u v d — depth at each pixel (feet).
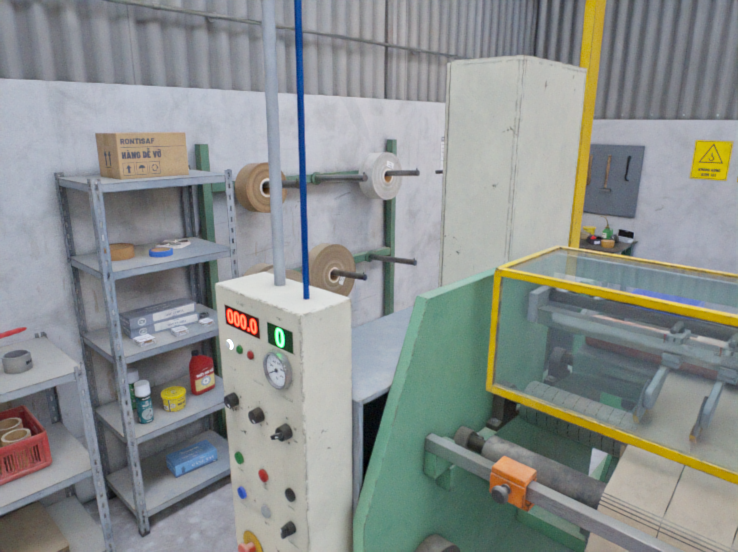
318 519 3.192
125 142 6.801
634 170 14.564
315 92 10.257
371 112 11.484
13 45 6.563
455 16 13.001
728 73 12.923
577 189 7.284
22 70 6.730
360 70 11.120
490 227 4.697
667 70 13.859
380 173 10.929
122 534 7.786
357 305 12.383
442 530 4.113
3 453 6.170
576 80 4.959
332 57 10.493
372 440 4.872
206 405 8.246
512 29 15.171
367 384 3.407
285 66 9.692
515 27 15.178
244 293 3.099
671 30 13.604
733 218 13.264
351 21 10.647
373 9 11.054
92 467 6.594
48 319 7.495
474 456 3.428
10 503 5.959
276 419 3.124
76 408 8.030
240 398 3.368
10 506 5.964
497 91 4.387
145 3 7.457
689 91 13.555
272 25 2.835
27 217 7.053
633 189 14.683
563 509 3.002
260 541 3.591
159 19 7.848
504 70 4.307
